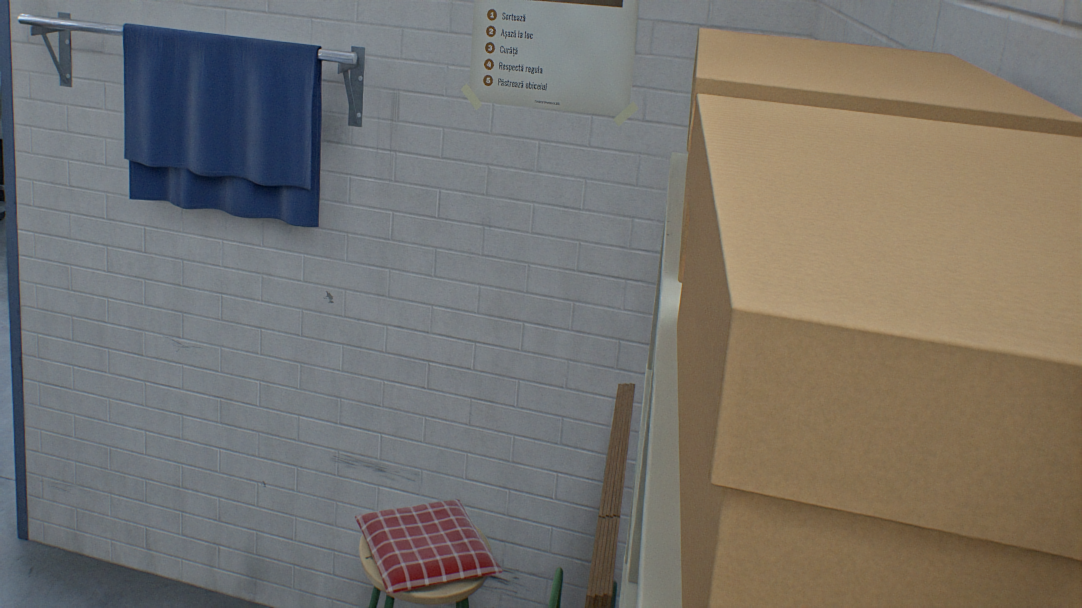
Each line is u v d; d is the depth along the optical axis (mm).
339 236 2653
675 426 504
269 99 2434
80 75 2779
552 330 2537
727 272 290
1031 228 360
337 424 2770
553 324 2533
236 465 2893
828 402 262
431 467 2714
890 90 676
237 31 2618
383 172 2581
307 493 2843
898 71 782
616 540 1539
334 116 2588
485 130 2481
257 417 2840
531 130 2448
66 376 3003
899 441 259
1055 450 249
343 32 2535
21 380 3047
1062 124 614
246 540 2936
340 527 2835
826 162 441
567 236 2476
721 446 272
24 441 3096
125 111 2589
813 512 274
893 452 260
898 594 272
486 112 2471
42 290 2964
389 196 2590
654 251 2422
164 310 2856
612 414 2536
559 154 2440
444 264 2584
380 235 2619
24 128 2867
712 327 314
